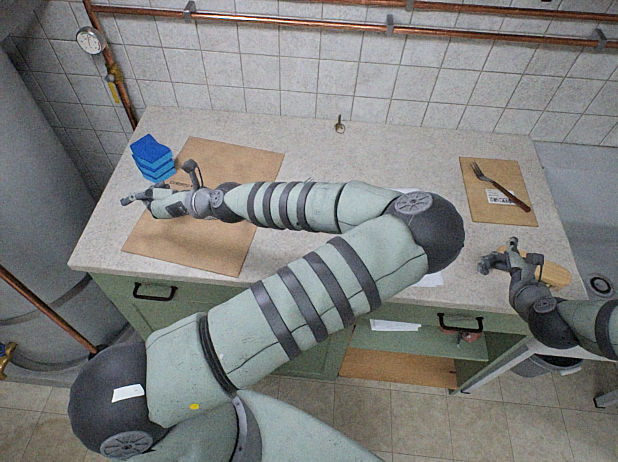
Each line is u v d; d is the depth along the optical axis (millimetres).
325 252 462
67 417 1570
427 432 1562
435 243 454
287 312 430
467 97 1160
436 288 924
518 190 1100
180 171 1117
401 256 448
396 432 1560
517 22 979
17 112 945
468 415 1601
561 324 576
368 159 1165
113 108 1325
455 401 1631
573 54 1028
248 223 1017
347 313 444
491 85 1121
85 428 406
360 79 1147
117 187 1085
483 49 1041
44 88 1286
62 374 1549
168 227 1005
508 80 1104
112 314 1529
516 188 1104
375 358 1620
